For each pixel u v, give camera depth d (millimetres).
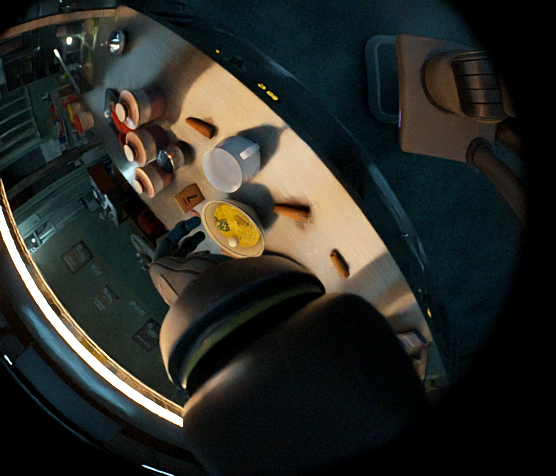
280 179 389
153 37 345
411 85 268
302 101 684
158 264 107
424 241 991
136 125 417
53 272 2003
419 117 292
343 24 666
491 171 160
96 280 2383
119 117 402
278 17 812
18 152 2210
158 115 462
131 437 1122
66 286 2043
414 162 839
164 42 340
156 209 824
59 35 1269
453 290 922
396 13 462
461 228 756
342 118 984
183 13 598
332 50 791
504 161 390
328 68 865
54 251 2153
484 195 567
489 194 536
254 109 335
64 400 228
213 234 522
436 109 256
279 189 404
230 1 857
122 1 316
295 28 813
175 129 479
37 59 1423
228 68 322
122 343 2104
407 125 320
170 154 445
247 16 887
